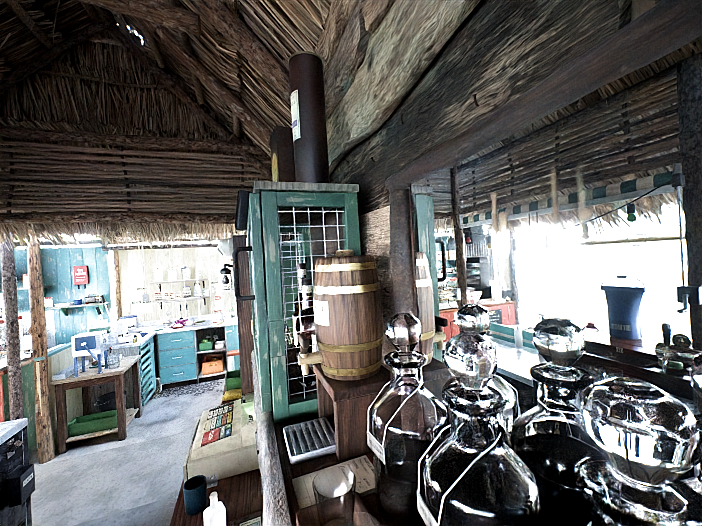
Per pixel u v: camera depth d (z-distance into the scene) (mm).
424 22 428
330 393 489
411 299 455
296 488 420
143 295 4932
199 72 1882
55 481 2681
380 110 568
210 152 2706
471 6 361
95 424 3237
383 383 502
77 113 2342
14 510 1886
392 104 540
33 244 2953
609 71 195
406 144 543
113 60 2390
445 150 346
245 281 1769
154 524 2159
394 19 537
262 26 1365
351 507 366
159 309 5049
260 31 1403
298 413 621
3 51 2005
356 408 488
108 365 3431
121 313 4865
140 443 3182
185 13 1353
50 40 2106
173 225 2984
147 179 2394
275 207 610
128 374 3817
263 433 560
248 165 2748
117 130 2380
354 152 791
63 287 4670
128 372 3817
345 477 435
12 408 2854
